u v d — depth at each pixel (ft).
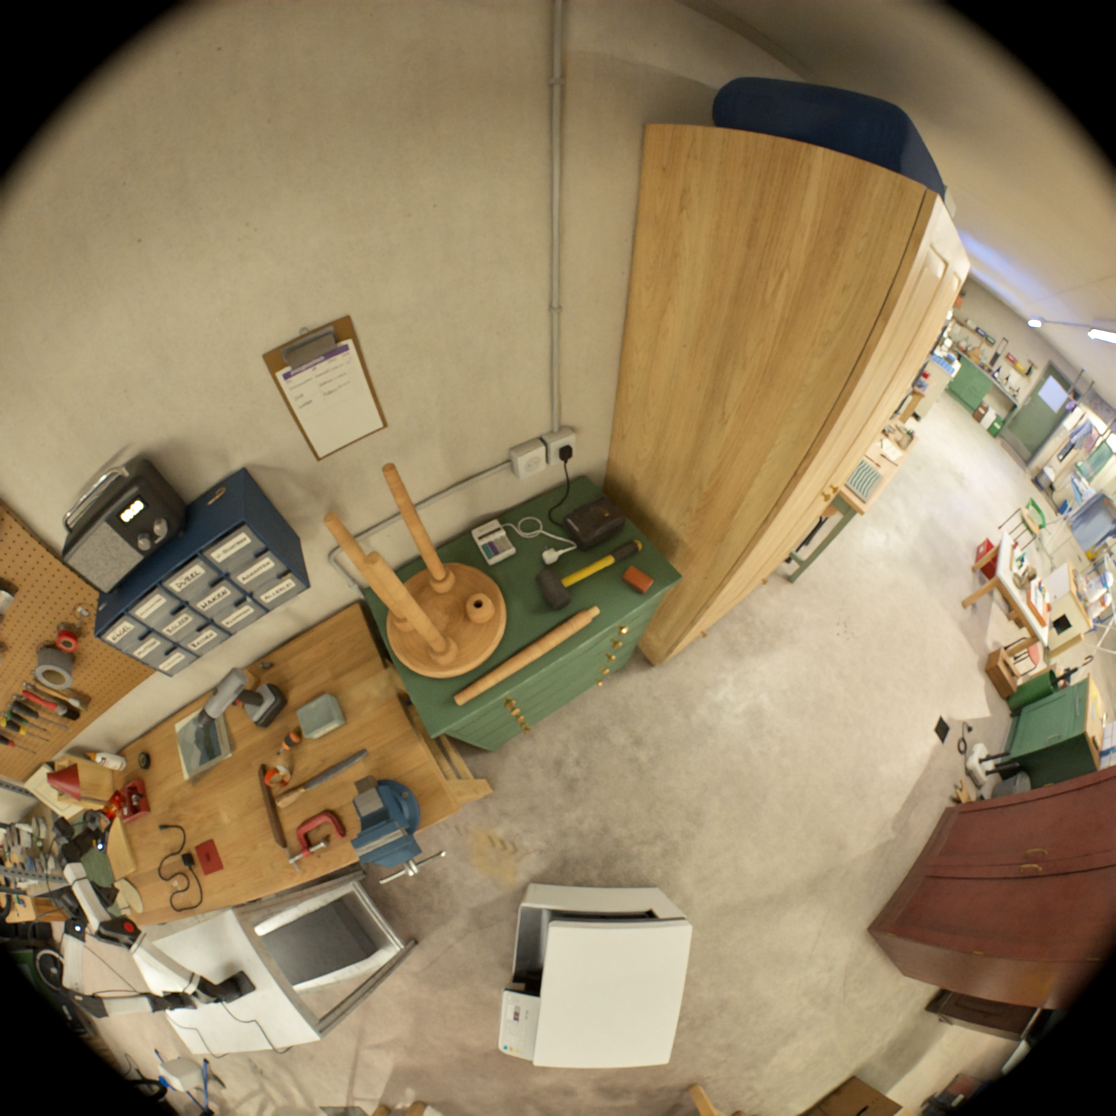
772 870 3.979
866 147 0.686
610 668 5.187
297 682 2.842
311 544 2.594
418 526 2.474
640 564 3.427
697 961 3.241
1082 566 7.168
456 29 0.496
